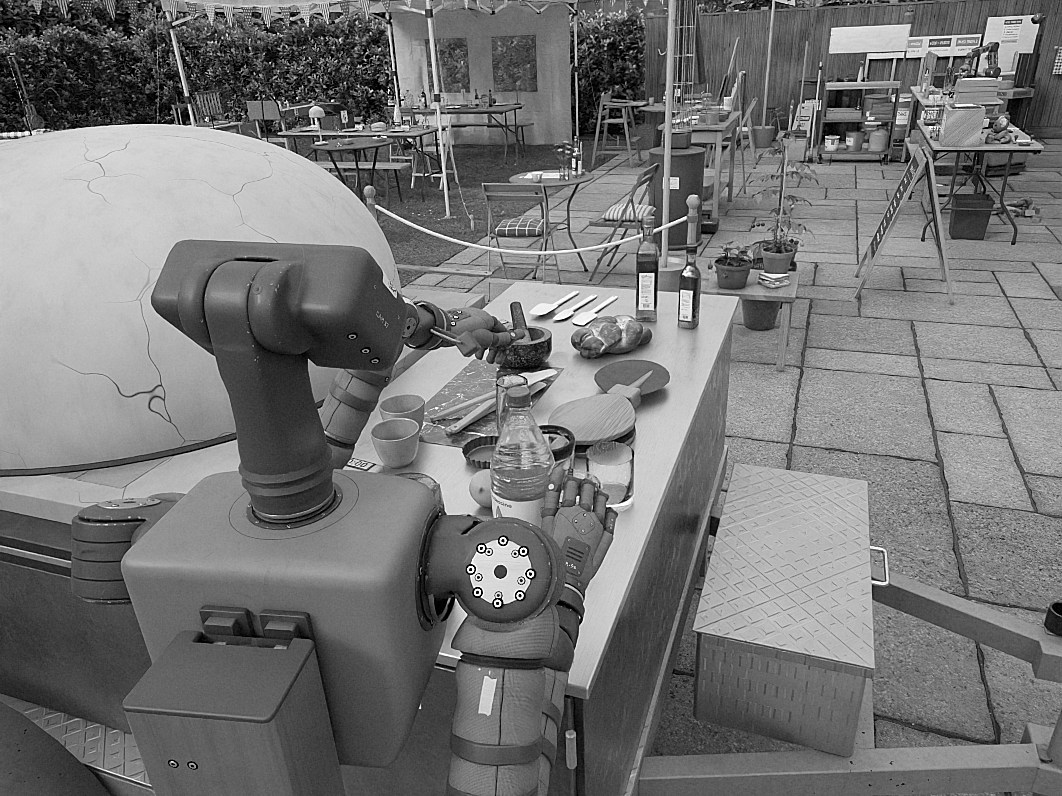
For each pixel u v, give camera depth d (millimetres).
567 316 2147
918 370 4144
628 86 12715
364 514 655
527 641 635
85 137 1698
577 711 1003
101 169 1567
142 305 1452
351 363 631
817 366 4242
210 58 15216
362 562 596
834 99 11634
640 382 1684
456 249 6809
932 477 3191
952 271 5667
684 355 1885
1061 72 10499
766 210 7712
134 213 1503
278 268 567
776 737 1499
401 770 1153
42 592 1430
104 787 1498
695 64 9570
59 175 1541
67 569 1371
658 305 2225
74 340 1418
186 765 561
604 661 1083
